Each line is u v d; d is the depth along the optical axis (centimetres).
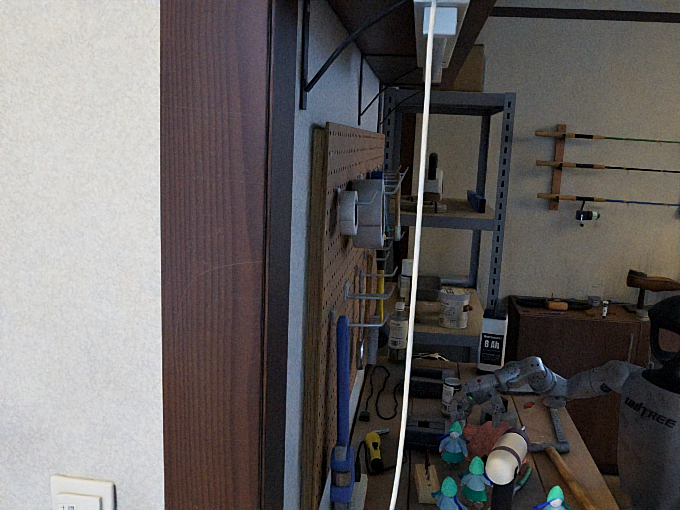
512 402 191.8
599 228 337.3
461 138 337.7
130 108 58.2
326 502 123.7
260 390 61.2
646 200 331.8
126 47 57.2
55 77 58.6
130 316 61.9
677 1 312.8
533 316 307.7
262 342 60.8
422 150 65.6
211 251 59.2
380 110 196.7
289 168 65.4
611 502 138.6
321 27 82.0
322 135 80.4
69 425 65.0
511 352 327.7
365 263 152.6
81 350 63.3
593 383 154.4
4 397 65.3
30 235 61.7
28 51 58.4
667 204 325.8
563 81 326.3
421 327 235.3
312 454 88.4
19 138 60.1
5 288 63.1
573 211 337.4
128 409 63.8
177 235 59.3
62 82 58.6
